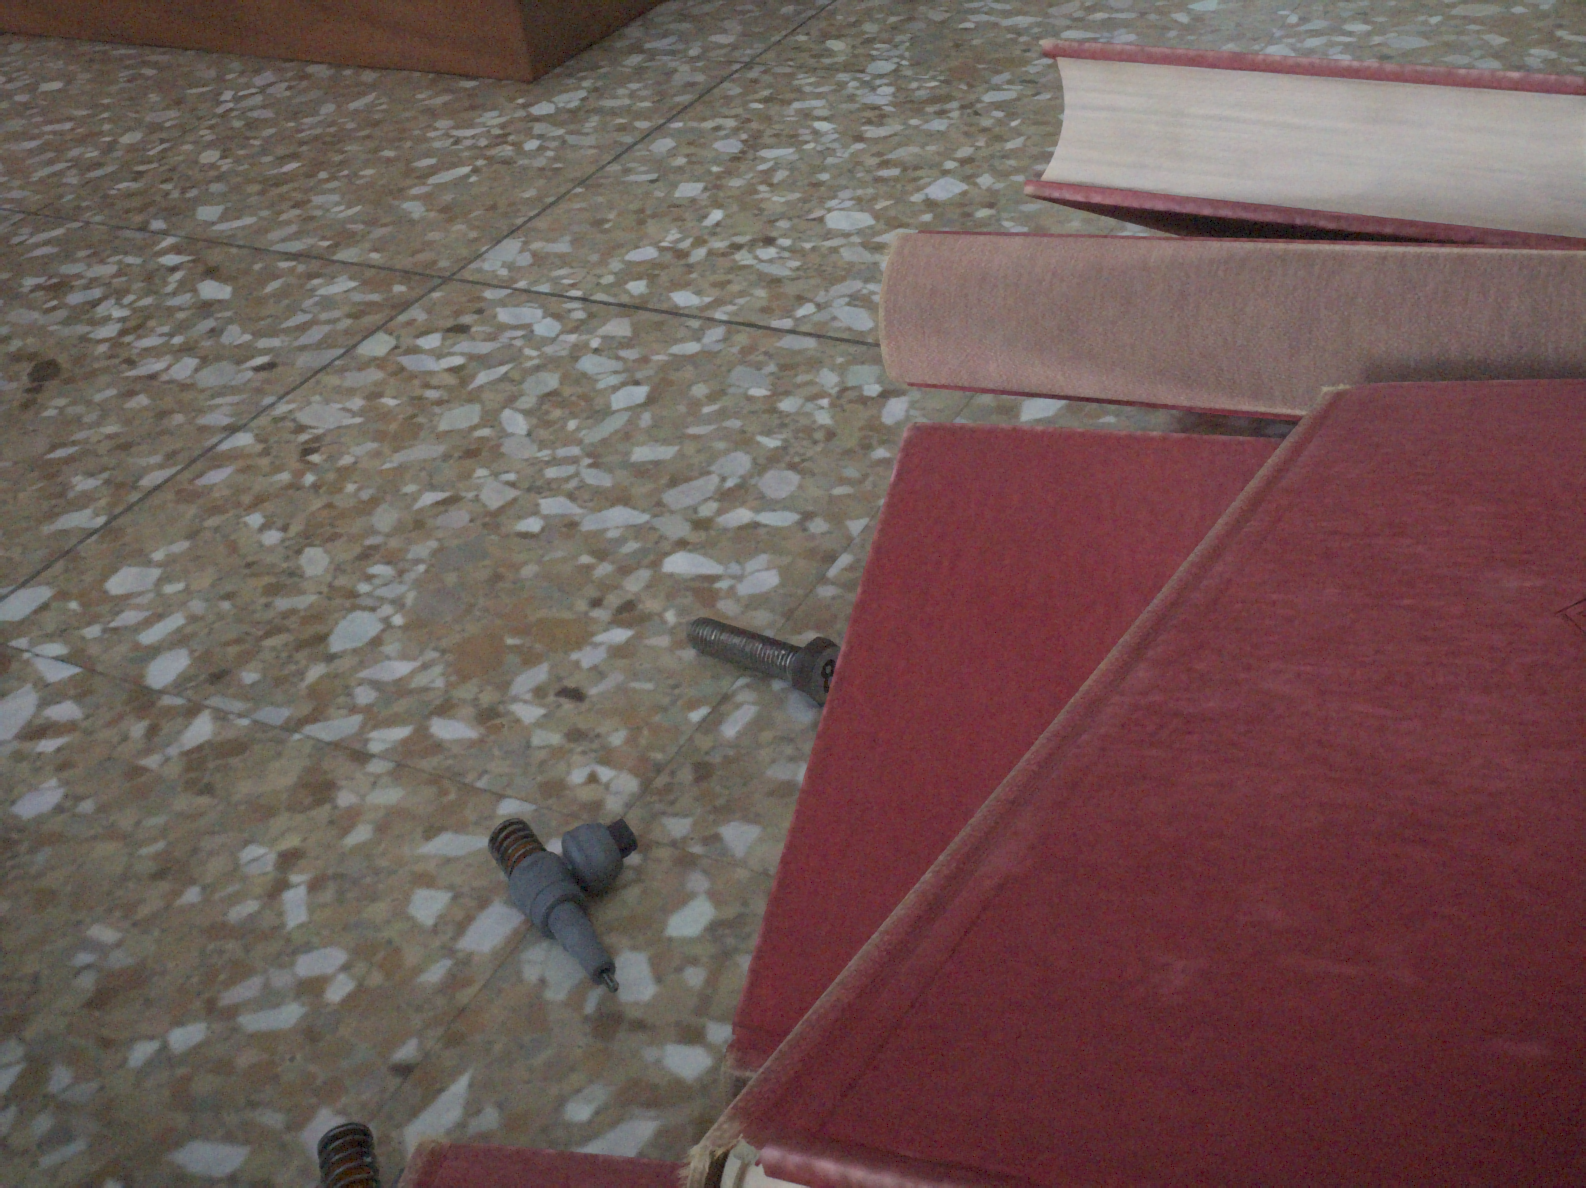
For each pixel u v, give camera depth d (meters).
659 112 0.773
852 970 0.211
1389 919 0.198
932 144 0.714
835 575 0.479
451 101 0.809
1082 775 0.238
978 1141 0.180
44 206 0.752
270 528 0.526
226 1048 0.364
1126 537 0.368
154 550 0.522
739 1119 0.192
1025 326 0.406
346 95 0.829
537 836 0.396
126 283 0.679
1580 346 0.334
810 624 0.462
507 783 0.422
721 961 0.370
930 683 0.353
